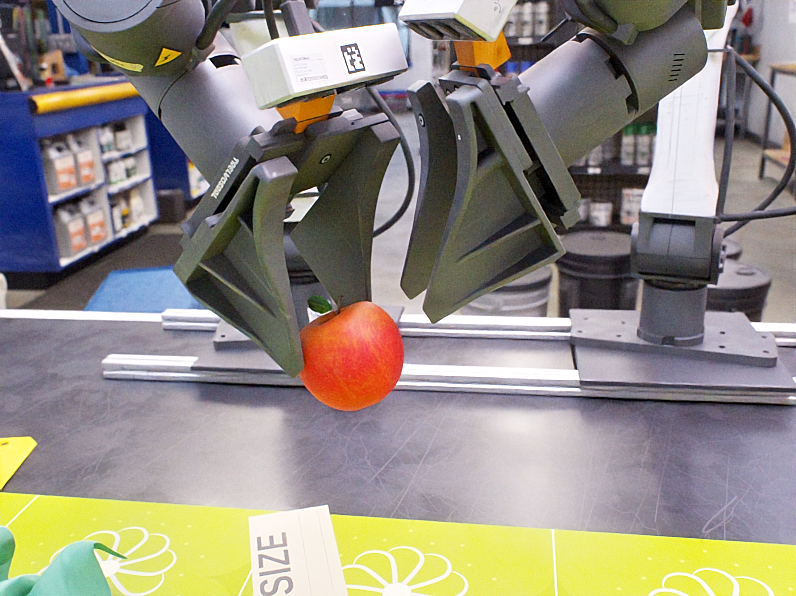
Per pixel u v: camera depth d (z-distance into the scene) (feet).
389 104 39.173
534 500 1.951
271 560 1.752
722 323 2.806
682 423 2.296
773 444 2.166
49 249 12.962
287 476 2.097
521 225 1.309
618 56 1.310
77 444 2.304
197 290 1.358
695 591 1.614
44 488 2.083
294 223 2.588
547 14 12.388
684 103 2.245
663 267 2.437
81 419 2.456
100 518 1.935
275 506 1.966
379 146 1.357
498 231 1.338
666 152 2.317
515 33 12.720
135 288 9.782
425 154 1.452
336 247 1.493
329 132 1.277
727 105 2.180
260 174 1.145
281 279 1.284
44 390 2.671
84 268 14.404
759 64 25.547
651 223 2.391
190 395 2.593
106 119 14.401
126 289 9.756
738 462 2.085
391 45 1.276
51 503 2.006
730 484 1.988
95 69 24.902
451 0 1.174
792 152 2.317
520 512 1.905
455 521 1.880
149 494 2.038
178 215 17.674
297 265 2.629
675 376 2.403
